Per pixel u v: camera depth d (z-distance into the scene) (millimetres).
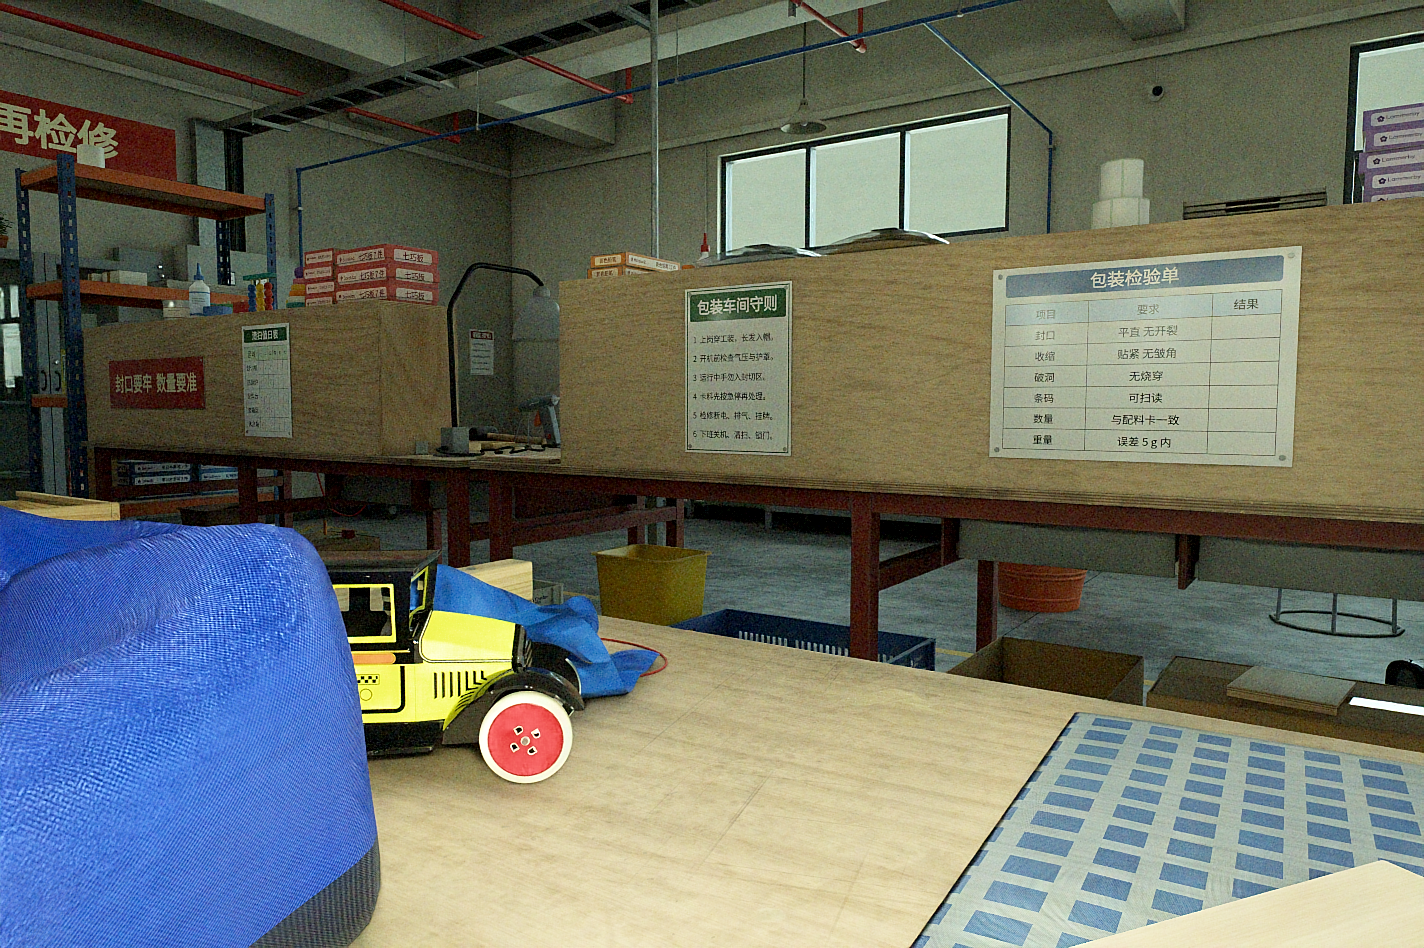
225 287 3932
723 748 454
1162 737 462
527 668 419
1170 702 1635
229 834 225
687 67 7888
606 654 506
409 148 8096
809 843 356
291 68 7230
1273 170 5581
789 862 341
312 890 260
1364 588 1527
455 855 346
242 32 5842
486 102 7184
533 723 407
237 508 3564
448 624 430
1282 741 464
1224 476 1351
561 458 2079
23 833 176
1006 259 1508
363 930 296
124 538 370
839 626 2380
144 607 260
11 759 181
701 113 7835
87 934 191
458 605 498
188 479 3884
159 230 6489
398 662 414
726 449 1828
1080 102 6164
